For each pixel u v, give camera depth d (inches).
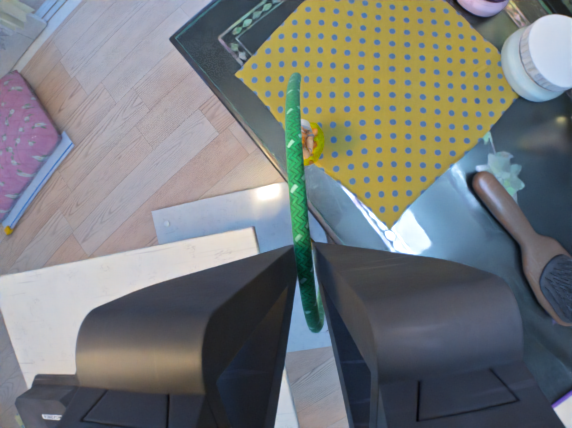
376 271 2.31
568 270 12.32
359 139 14.42
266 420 2.73
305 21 14.17
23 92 42.46
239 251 15.60
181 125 44.15
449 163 13.96
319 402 45.50
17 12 36.37
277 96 14.70
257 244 15.62
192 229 44.80
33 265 50.07
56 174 47.67
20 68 46.95
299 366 45.32
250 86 14.82
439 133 13.90
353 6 13.80
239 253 15.61
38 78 46.68
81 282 17.02
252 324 2.52
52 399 15.94
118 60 44.48
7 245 50.63
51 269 17.25
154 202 45.76
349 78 14.21
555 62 10.62
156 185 45.47
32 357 18.27
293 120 4.40
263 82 14.72
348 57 14.11
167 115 44.28
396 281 1.97
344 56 14.13
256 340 3.42
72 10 44.76
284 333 3.64
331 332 3.52
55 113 46.75
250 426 2.66
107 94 45.21
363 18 13.81
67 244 48.56
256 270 2.93
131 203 46.27
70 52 45.45
